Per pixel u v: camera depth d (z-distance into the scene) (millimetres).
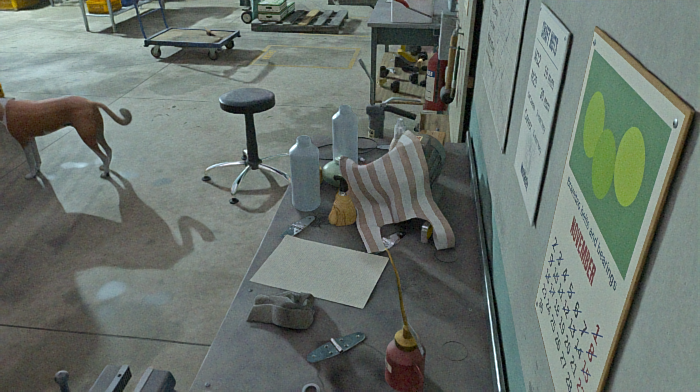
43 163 3933
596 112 591
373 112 2092
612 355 504
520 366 923
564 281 669
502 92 1281
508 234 1122
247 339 1175
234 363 1116
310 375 1089
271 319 1213
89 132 3589
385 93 4387
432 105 3952
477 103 1912
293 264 1404
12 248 3019
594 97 602
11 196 3519
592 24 652
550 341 715
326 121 4637
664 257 427
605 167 551
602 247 544
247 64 6092
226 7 8878
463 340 1173
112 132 4424
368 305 1270
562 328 664
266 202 3458
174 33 6498
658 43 465
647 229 443
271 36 7207
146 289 2716
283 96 5180
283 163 3940
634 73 493
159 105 4963
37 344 2393
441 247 1454
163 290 2709
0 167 3876
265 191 3581
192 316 2547
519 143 1027
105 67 5978
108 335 2443
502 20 1364
